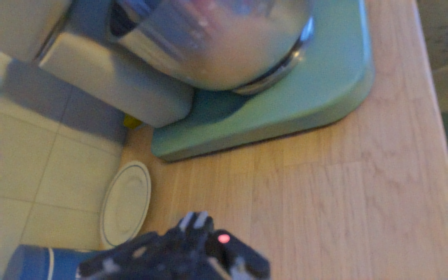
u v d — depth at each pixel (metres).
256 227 0.290
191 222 0.212
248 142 0.320
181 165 0.427
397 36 0.248
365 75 0.219
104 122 0.583
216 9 0.165
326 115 0.242
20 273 0.334
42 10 0.217
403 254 0.194
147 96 0.333
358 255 0.214
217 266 0.311
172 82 0.350
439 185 0.192
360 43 0.225
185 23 0.171
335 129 0.262
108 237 0.491
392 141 0.223
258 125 0.280
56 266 0.370
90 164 0.545
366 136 0.239
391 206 0.209
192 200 0.381
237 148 0.350
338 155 0.251
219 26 0.175
